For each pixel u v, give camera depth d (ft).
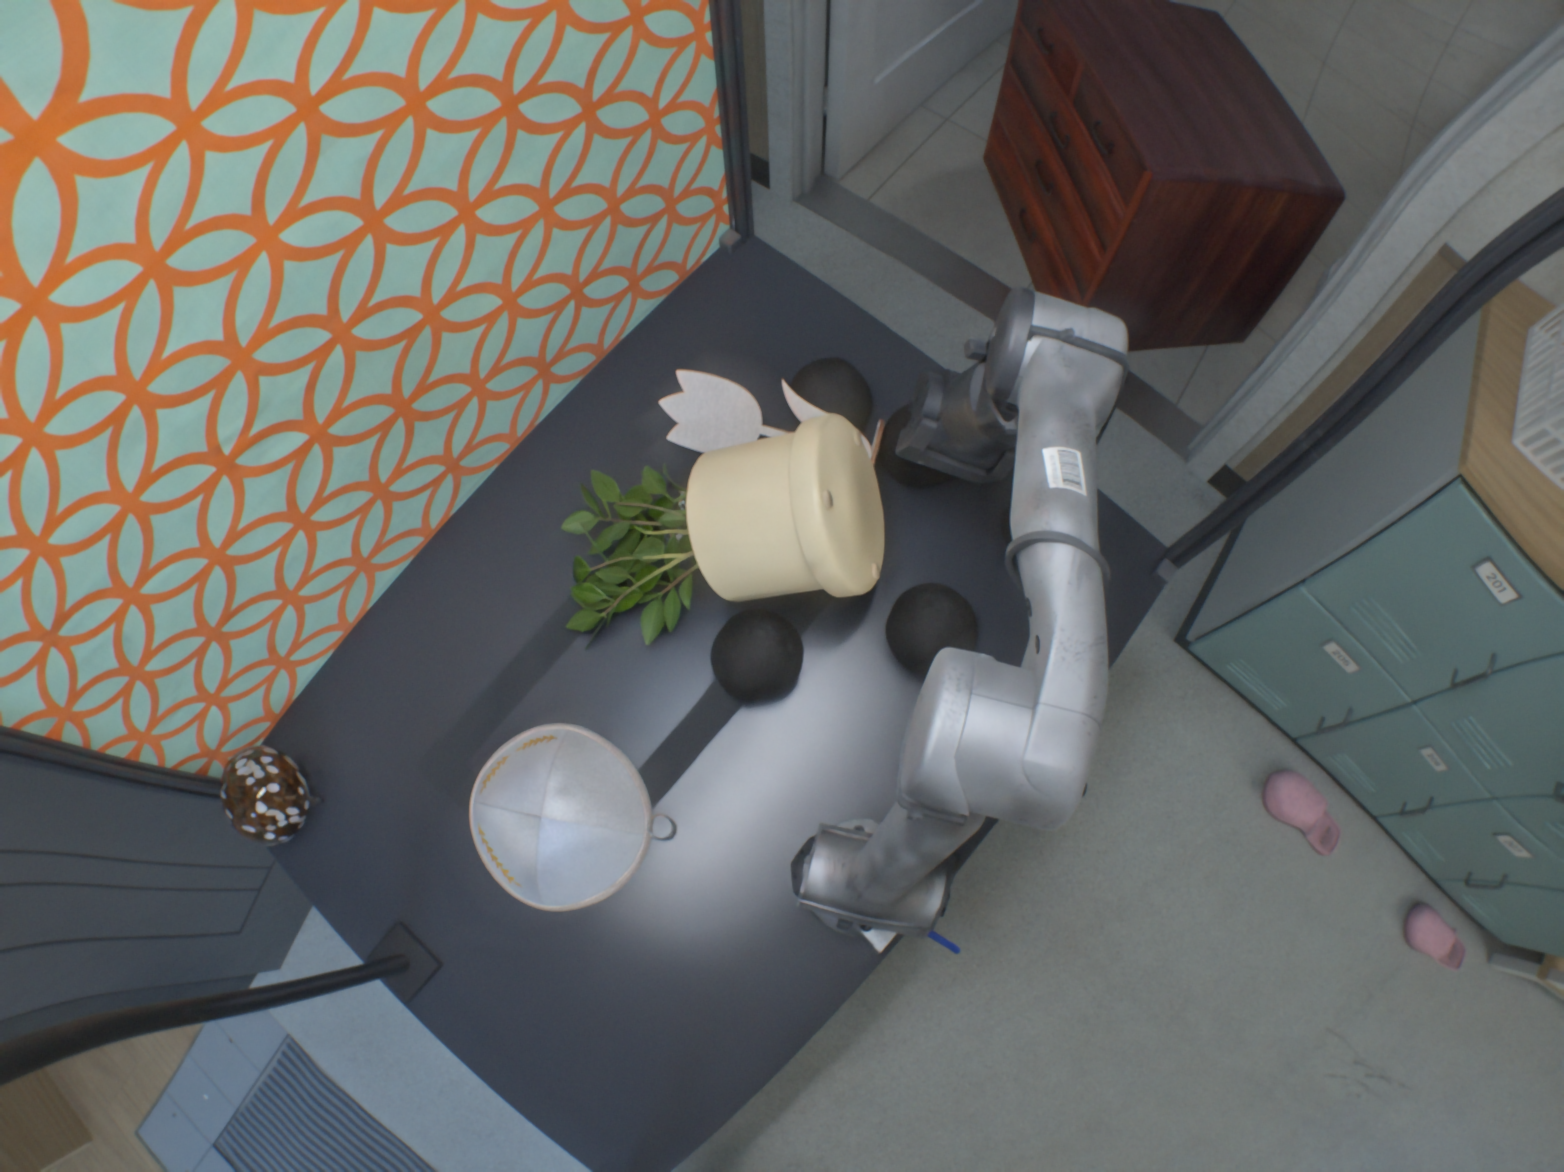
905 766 1.226
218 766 2.553
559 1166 4.422
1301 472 1.895
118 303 1.237
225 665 2.298
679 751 2.684
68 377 1.213
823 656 2.747
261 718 2.641
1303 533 3.798
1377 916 4.537
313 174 1.495
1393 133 6.531
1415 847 4.243
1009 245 5.967
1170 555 2.703
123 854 2.792
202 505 1.841
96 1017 0.994
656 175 2.524
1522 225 0.900
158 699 2.073
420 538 2.841
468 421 2.634
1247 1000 4.498
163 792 2.215
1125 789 4.945
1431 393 2.699
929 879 2.141
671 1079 2.409
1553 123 1.889
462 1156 4.429
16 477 1.199
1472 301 1.048
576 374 2.982
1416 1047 4.199
